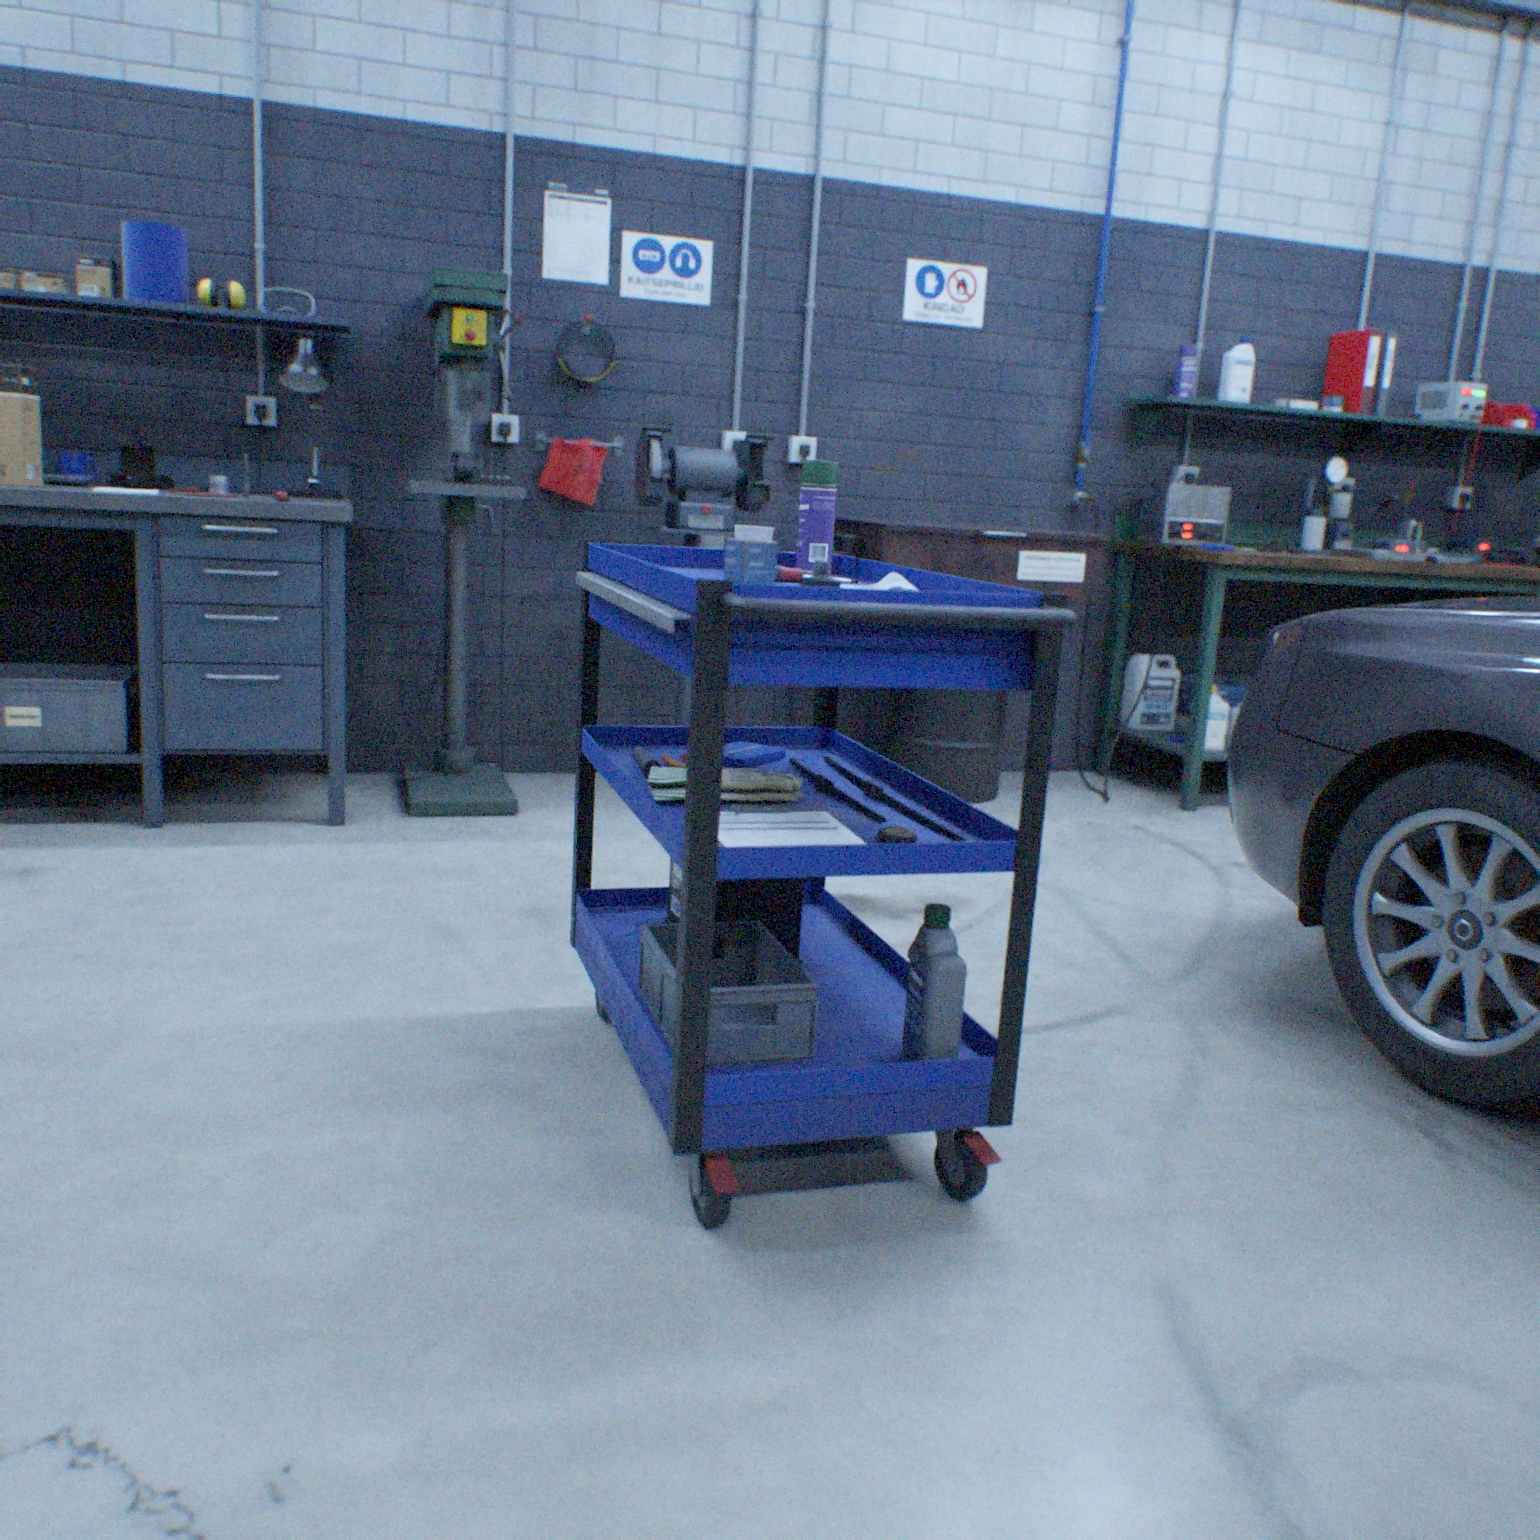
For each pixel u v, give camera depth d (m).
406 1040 2.500
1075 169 4.906
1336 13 5.075
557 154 4.386
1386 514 5.608
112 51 3.973
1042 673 1.873
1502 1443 1.584
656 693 4.859
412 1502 1.389
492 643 4.652
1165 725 5.280
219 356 4.223
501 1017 2.633
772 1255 1.877
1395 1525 1.444
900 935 3.275
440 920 3.172
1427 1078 2.528
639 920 2.623
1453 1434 1.595
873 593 1.779
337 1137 2.127
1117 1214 2.044
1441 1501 1.484
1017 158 4.834
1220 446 5.315
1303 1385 1.668
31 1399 1.503
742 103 4.520
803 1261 1.867
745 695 4.958
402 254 4.314
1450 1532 1.439
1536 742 2.276
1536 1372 1.723
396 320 4.349
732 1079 1.868
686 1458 1.476
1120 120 4.868
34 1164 1.991
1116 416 5.158
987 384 4.980
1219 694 5.220
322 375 3.956
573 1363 1.622
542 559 4.642
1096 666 5.359
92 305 3.899
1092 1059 2.612
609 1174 2.066
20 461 3.515
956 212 4.811
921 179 4.749
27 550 4.180
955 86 4.716
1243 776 2.977
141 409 4.190
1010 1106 2.009
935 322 4.869
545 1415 1.529
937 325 4.877
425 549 4.523
